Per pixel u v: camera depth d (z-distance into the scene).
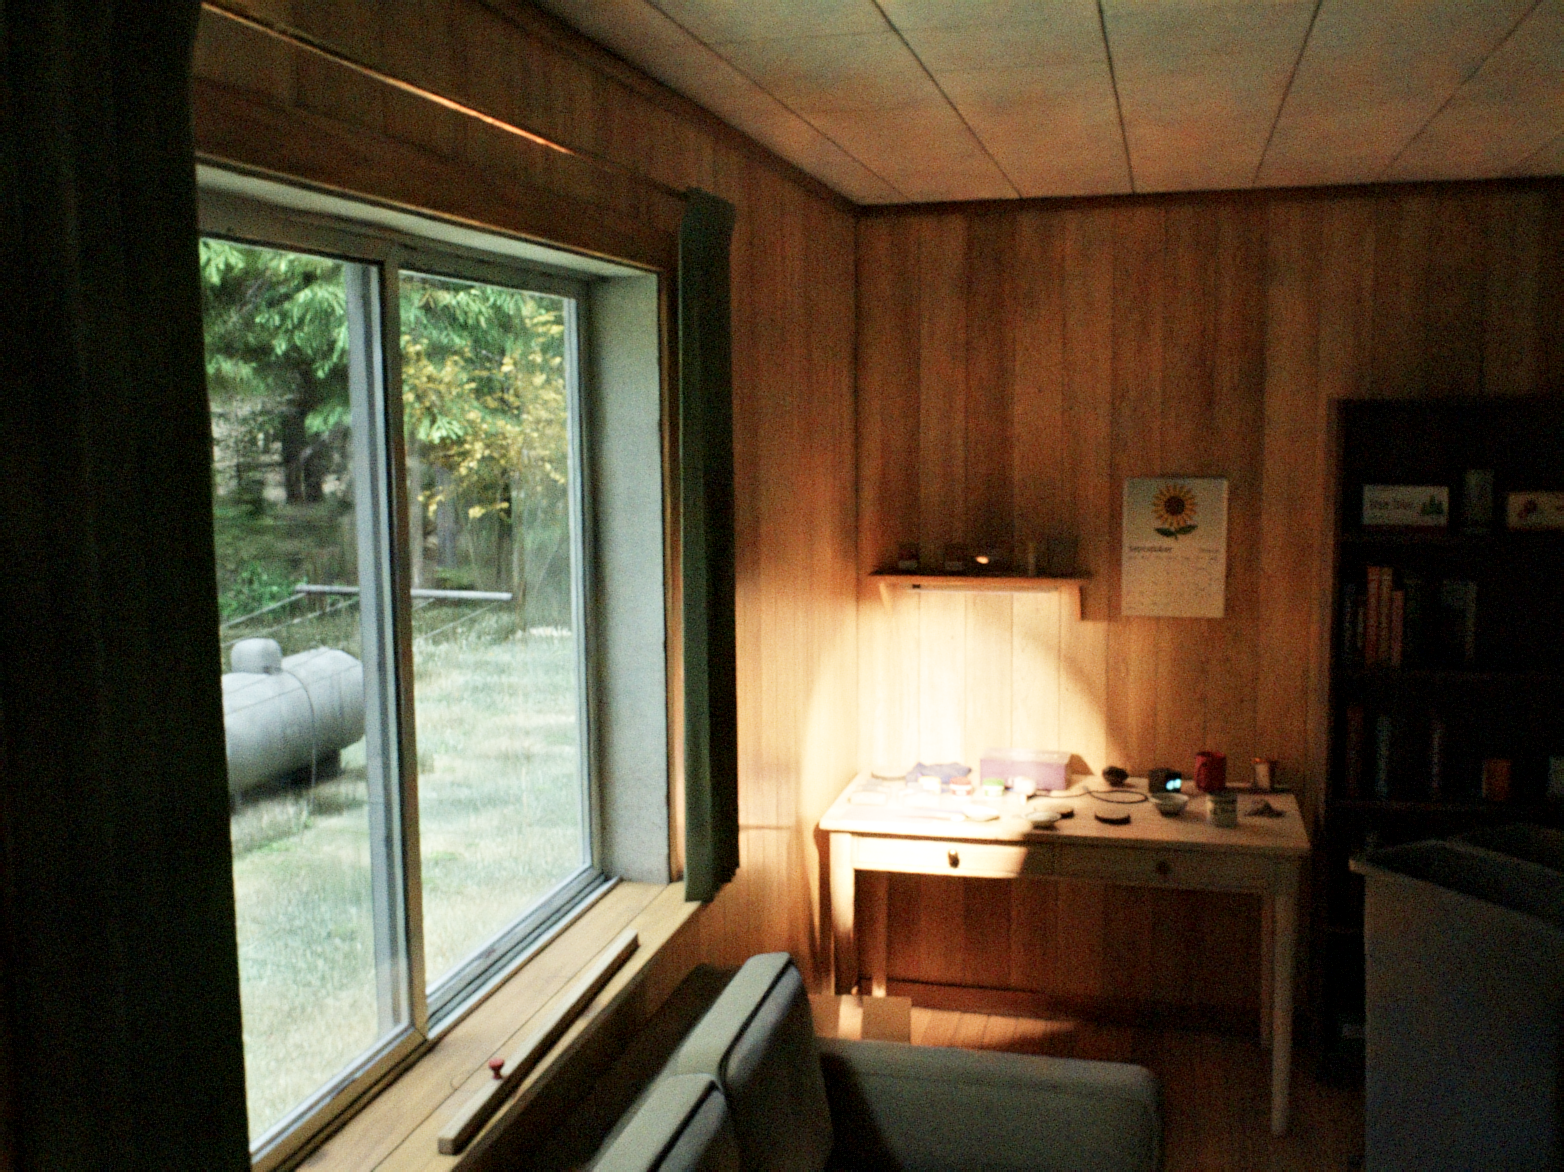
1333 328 4.123
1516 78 2.724
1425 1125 3.027
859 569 4.519
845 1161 2.836
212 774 1.335
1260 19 2.279
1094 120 3.087
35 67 1.114
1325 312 4.123
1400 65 2.606
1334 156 3.579
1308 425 4.168
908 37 2.369
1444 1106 2.982
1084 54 2.497
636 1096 2.296
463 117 1.975
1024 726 4.454
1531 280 3.992
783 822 3.710
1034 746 4.454
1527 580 4.050
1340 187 4.060
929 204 4.326
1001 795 4.137
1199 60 2.551
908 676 4.521
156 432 1.251
